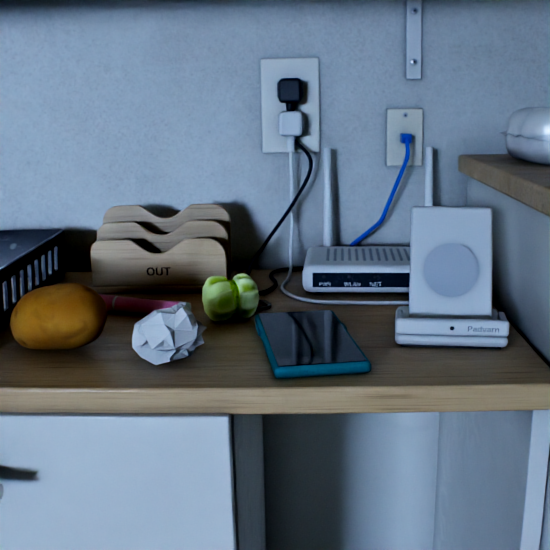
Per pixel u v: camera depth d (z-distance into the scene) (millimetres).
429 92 911
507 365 603
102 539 594
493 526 700
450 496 911
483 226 673
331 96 915
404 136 903
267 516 1030
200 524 588
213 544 592
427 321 641
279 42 901
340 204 946
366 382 574
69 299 631
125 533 592
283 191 944
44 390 572
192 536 591
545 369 592
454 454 888
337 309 769
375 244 957
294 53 903
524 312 687
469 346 645
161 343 600
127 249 837
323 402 569
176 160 937
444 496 951
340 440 1000
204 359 631
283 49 903
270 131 922
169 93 918
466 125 919
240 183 943
